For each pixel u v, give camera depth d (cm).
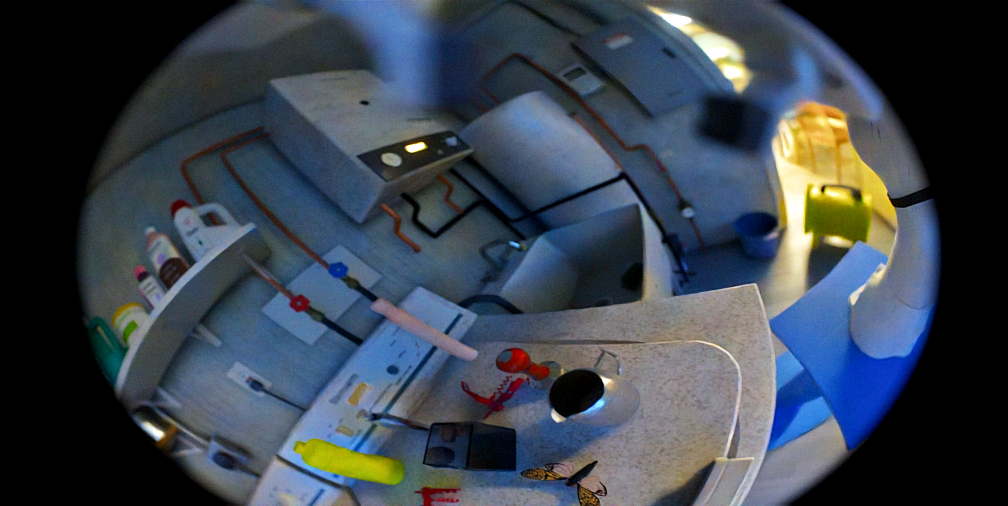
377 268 64.3
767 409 7.7
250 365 29.2
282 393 31.3
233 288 33.6
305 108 33.6
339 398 31.9
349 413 30.4
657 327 26.0
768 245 80.0
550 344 36.9
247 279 37.2
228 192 35.5
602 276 98.6
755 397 9.8
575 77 74.9
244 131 37.2
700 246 130.6
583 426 18.4
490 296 64.5
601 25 45.7
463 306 65.3
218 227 25.4
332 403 30.4
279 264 44.7
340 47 38.6
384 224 70.3
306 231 52.3
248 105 35.4
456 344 41.0
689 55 43.7
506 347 40.3
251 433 16.8
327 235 56.5
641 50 48.2
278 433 22.6
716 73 44.8
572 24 49.6
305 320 43.8
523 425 22.4
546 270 95.6
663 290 54.4
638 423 15.3
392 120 51.9
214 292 26.1
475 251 91.9
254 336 33.6
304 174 53.8
